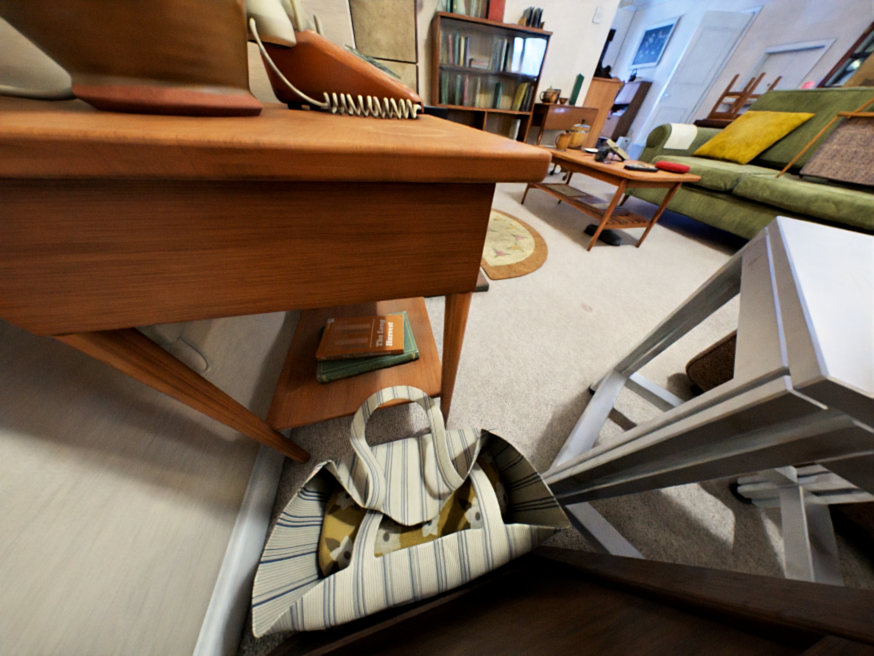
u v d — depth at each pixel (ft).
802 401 0.399
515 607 0.691
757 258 0.940
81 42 0.401
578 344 2.680
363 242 0.576
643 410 2.119
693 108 13.912
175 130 0.352
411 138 0.477
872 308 0.522
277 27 0.703
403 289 0.717
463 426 1.907
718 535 1.501
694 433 0.556
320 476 1.186
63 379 0.672
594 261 4.261
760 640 0.331
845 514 1.468
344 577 0.763
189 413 1.036
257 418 1.151
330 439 1.769
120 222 0.433
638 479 0.750
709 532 1.510
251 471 1.369
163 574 0.857
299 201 0.479
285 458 1.659
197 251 0.500
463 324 0.921
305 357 1.609
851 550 1.490
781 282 0.656
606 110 9.265
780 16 10.658
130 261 0.483
